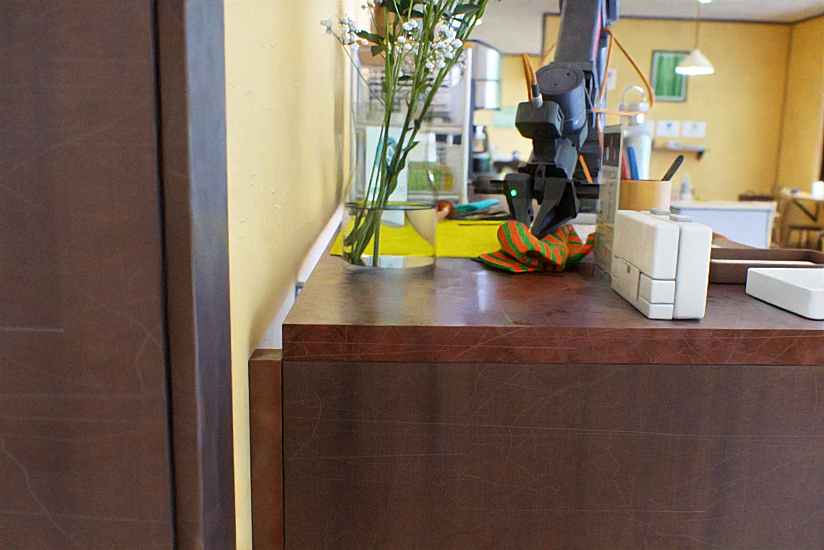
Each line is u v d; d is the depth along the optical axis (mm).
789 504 580
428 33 680
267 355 552
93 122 311
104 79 308
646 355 552
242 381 519
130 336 328
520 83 11105
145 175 316
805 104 7442
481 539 573
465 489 565
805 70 7447
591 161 1257
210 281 359
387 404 550
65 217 318
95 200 317
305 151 910
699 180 7950
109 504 342
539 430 559
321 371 543
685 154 7893
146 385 333
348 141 1980
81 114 310
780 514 581
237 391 502
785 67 7774
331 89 1329
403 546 571
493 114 11154
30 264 321
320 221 1142
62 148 312
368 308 591
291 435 551
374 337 540
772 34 7706
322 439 553
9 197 315
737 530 582
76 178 315
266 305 622
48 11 302
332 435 552
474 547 574
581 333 547
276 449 552
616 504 573
